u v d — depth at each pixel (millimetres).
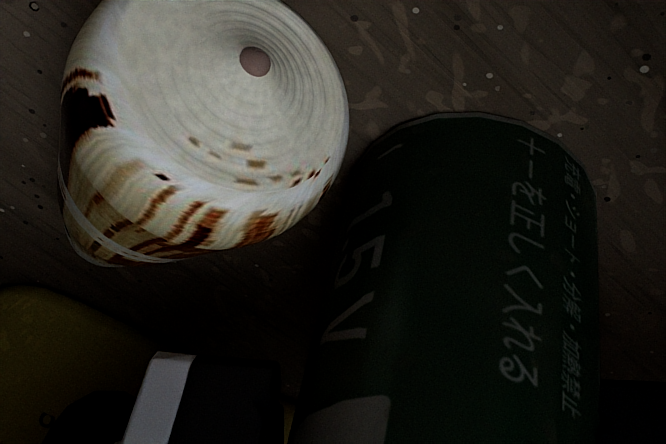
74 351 151
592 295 103
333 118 99
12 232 151
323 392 91
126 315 163
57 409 145
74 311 156
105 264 129
